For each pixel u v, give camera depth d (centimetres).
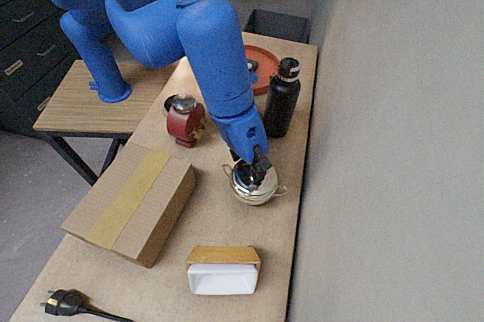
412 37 23.1
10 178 139.8
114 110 92.8
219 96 32.7
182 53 33.9
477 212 12.1
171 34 31.1
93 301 43.0
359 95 34.7
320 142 54.0
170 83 76.4
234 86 32.0
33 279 112.5
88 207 43.4
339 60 54.0
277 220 53.5
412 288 15.4
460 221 13.0
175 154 61.5
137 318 42.0
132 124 89.6
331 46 69.6
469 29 15.7
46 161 147.5
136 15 30.0
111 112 92.2
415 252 15.9
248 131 37.9
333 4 86.8
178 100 54.0
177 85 76.1
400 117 21.8
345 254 26.8
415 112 19.6
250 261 39.6
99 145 156.5
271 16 203.4
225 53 28.5
